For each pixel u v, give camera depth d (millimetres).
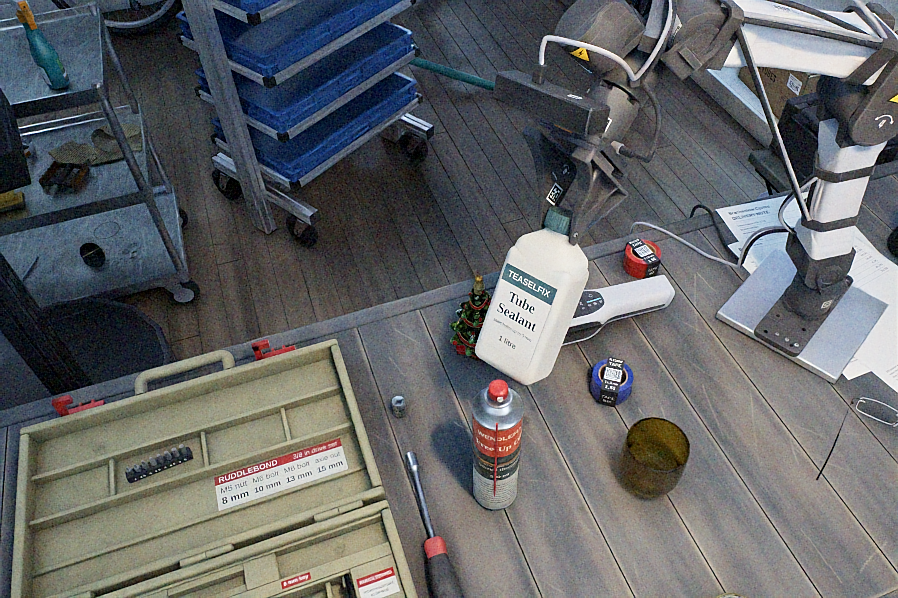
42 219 1915
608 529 900
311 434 971
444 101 3066
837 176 871
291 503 925
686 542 887
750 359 1066
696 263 1197
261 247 2507
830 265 986
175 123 3007
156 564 846
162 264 2251
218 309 2323
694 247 1214
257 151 2326
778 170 1535
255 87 2305
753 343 1085
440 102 3062
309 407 1021
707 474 946
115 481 945
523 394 1035
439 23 3504
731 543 885
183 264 2217
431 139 2892
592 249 1224
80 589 829
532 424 1002
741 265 1192
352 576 839
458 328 1037
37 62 1702
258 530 871
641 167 2745
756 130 2826
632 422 1000
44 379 1537
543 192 793
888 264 1184
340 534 886
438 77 3189
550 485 941
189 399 1035
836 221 932
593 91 748
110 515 920
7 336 1422
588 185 734
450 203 2635
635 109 746
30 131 2182
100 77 1786
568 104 658
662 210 2583
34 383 1528
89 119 2217
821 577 855
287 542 863
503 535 898
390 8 2235
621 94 734
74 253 2292
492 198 2648
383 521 879
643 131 2893
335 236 2534
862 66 741
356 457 966
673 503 921
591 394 1032
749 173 2706
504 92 713
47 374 1532
